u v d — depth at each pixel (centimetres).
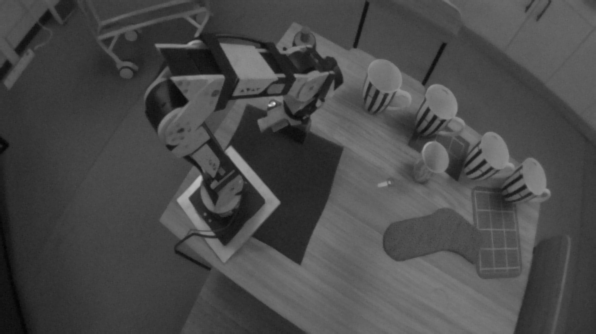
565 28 140.1
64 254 133.6
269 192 76.1
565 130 183.2
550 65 164.3
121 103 168.9
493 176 79.3
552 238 74.5
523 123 181.5
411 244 73.8
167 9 198.7
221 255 69.7
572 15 131.4
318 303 68.4
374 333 66.2
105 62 179.9
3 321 88.1
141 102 169.7
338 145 83.2
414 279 71.3
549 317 61.1
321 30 196.4
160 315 128.7
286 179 78.9
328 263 72.0
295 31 97.8
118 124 163.6
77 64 178.8
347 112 87.5
